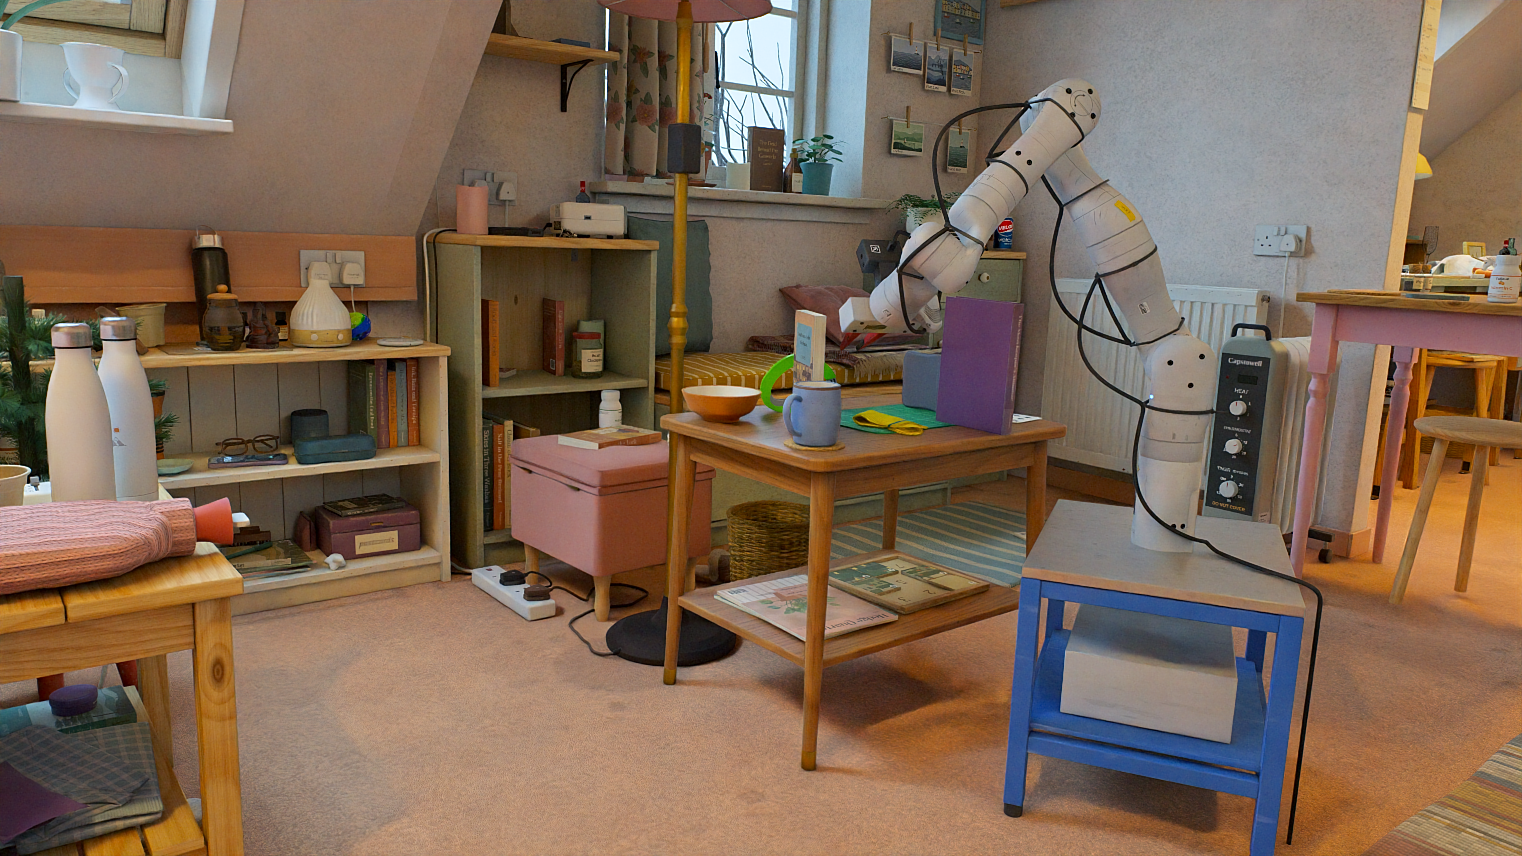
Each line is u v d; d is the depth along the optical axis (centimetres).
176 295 236.8
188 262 237.8
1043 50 372.3
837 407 166.6
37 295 221.0
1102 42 353.8
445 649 215.0
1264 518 277.2
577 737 179.5
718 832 152.3
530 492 245.5
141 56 217.6
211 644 120.5
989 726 189.0
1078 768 174.8
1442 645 236.8
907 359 210.4
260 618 228.3
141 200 225.2
